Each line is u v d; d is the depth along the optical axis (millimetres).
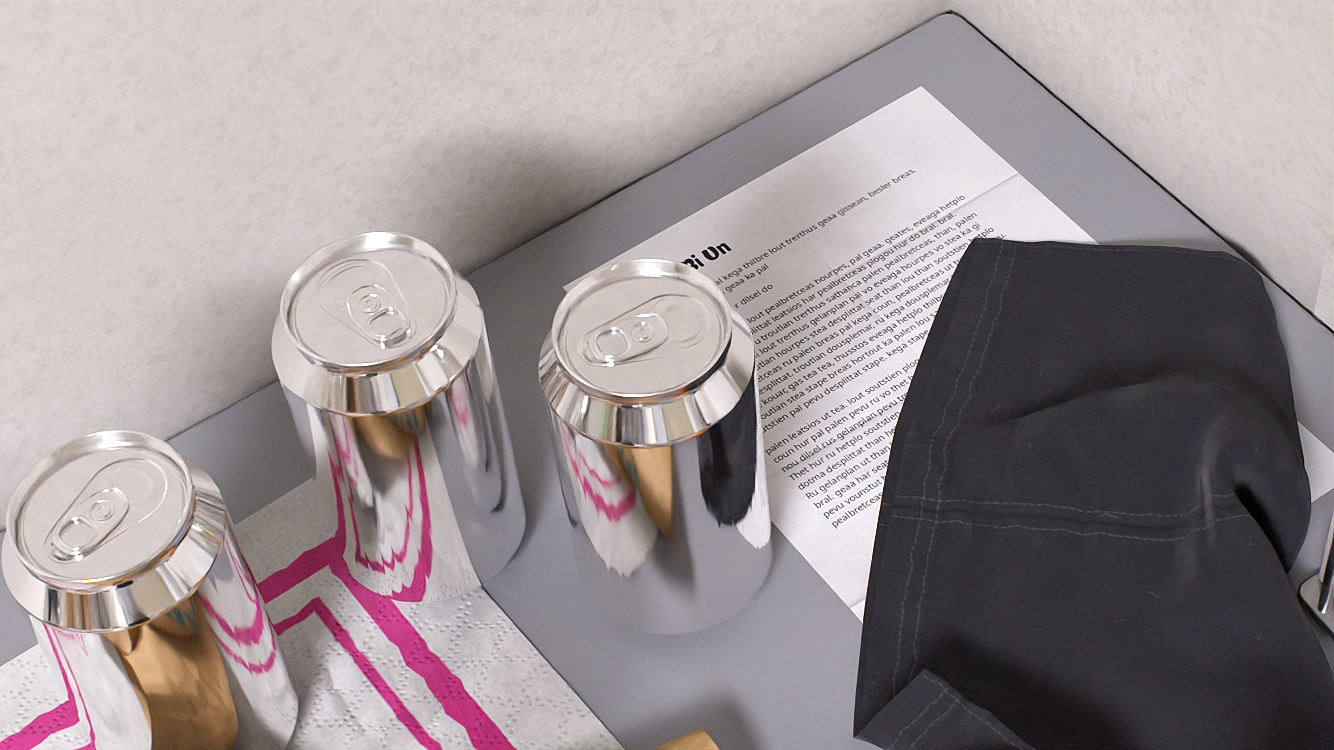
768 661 779
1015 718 755
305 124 806
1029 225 887
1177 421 792
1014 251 877
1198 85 844
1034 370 841
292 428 857
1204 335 835
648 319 713
